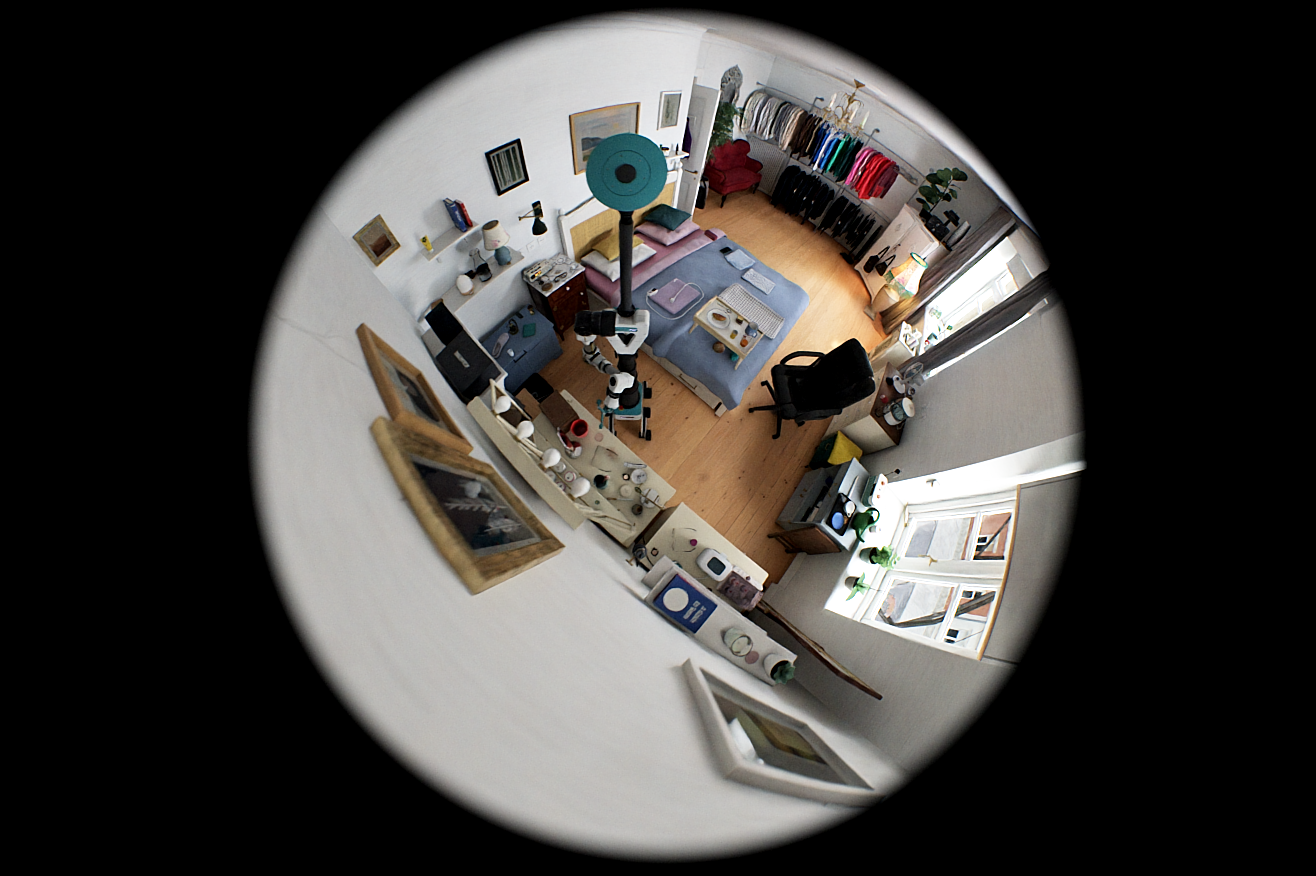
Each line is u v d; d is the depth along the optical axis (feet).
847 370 6.520
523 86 2.405
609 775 0.427
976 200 5.308
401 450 0.922
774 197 12.349
